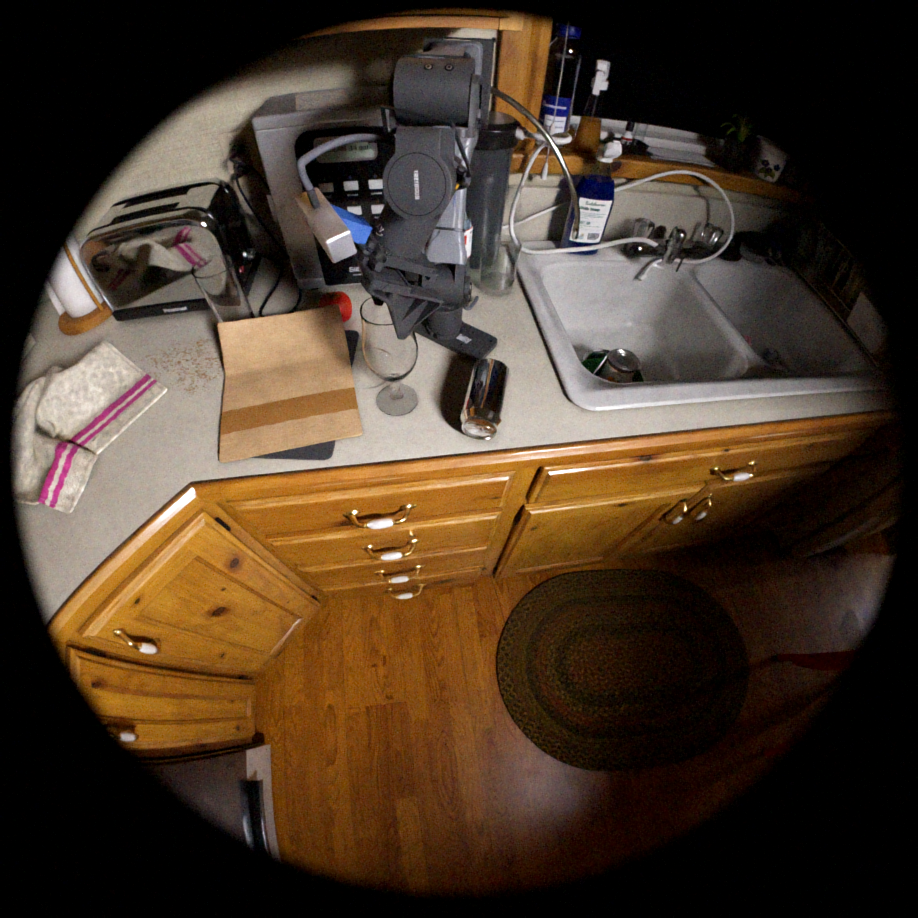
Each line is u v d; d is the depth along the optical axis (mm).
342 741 1098
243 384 636
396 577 987
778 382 697
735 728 1133
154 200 645
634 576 1409
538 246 899
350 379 649
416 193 303
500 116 632
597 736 1124
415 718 1145
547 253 844
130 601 527
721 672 1228
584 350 980
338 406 617
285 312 750
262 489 557
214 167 688
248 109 613
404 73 290
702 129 846
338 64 582
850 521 1143
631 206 881
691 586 1393
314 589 1131
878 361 757
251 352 658
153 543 515
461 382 668
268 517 646
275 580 875
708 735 1119
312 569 922
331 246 330
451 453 589
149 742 570
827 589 1395
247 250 754
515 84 640
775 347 1023
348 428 597
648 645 1278
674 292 906
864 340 765
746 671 1227
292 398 623
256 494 566
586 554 1206
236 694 937
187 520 581
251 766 890
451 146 312
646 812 1005
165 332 713
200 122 606
